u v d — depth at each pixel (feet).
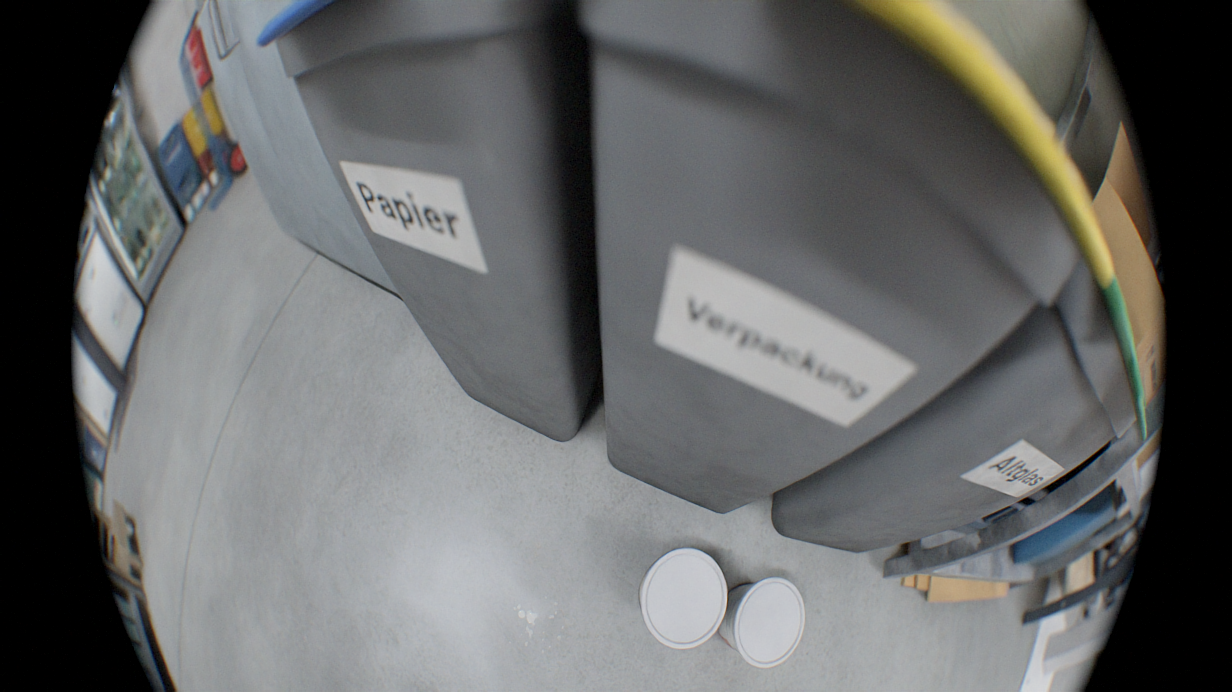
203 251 2.457
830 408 0.648
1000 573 1.008
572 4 0.405
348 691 0.963
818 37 0.226
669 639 1.073
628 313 0.711
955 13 0.570
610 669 1.277
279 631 0.971
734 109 0.335
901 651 1.182
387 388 1.848
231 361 1.754
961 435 0.536
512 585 1.435
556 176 0.636
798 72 0.261
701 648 1.333
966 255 0.283
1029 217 0.175
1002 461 0.466
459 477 1.658
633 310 0.693
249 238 2.512
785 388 0.668
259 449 1.491
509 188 0.587
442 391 1.875
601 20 0.312
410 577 1.373
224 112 2.882
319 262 2.313
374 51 0.394
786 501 1.497
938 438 0.615
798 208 0.387
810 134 0.313
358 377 1.859
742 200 0.419
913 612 1.292
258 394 1.677
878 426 0.618
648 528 1.614
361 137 0.570
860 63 0.220
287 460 1.514
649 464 1.427
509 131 0.501
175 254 2.493
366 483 1.563
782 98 0.300
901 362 0.466
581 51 0.528
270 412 1.636
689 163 0.413
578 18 0.467
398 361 1.940
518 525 1.577
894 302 0.401
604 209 0.567
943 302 0.349
